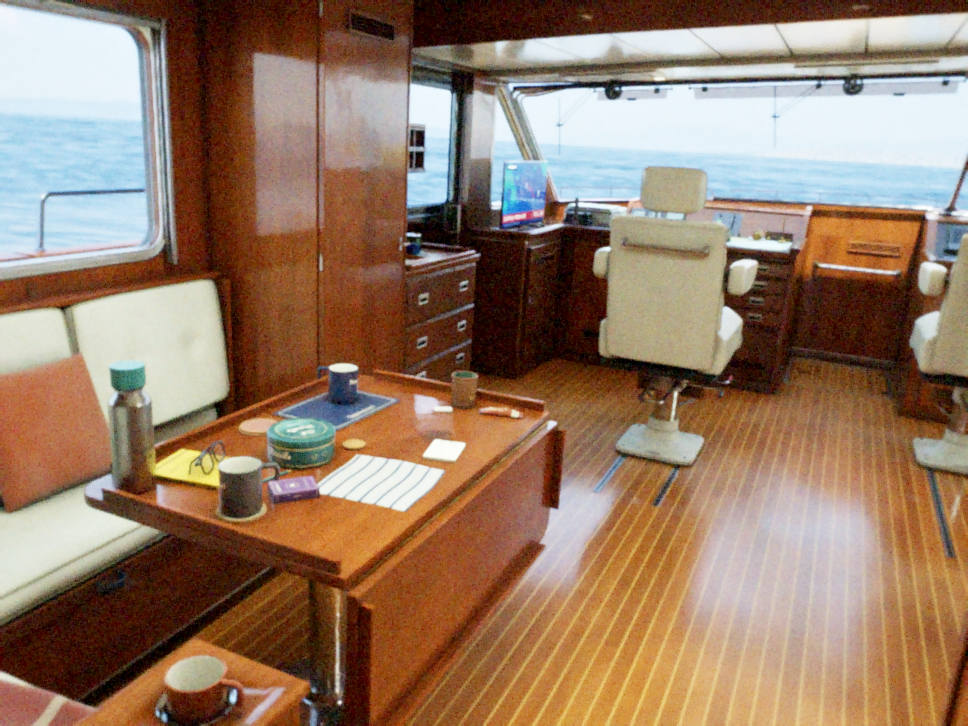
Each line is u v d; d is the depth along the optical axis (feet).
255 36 8.625
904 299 18.292
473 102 15.332
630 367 11.760
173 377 8.640
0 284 7.248
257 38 8.620
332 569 4.352
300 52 8.435
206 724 3.491
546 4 11.217
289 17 8.396
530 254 15.725
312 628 6.572
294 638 7.620
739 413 15.014
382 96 9.495
